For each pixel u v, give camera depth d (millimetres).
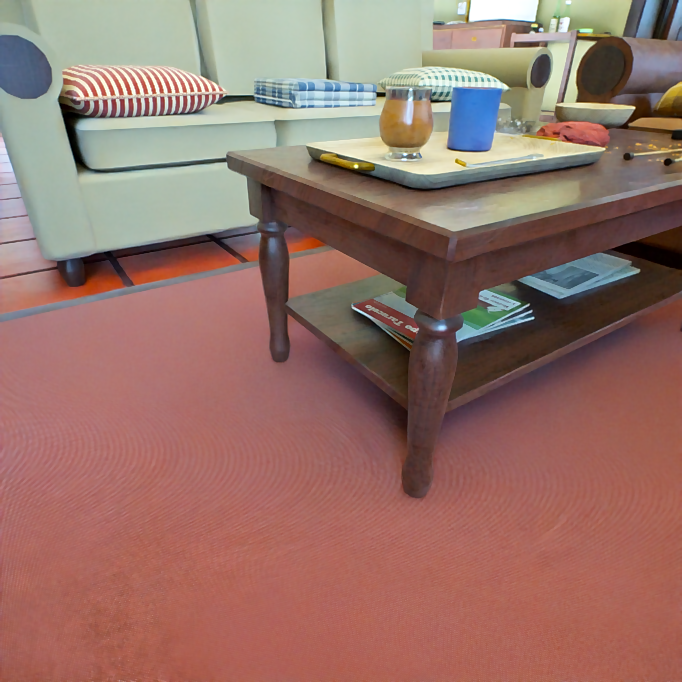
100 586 570
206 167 1380
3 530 637
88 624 532
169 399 889
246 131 1396
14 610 544
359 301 931
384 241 581
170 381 939
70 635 521
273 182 693
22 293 1300
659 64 1359
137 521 652
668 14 3485
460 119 780
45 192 1164
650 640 523
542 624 537
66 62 1555
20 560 599
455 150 814
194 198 1394
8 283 1358
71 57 1556
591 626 536
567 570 595
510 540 632
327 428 823
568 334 835
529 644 518
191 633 524
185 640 518
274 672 492
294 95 1543
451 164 697
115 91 1195
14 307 1226
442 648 514
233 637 521
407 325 827
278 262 876
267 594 564
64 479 716
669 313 1224
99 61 1596
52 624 531
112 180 1253
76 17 1527
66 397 891
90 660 500
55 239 1220
